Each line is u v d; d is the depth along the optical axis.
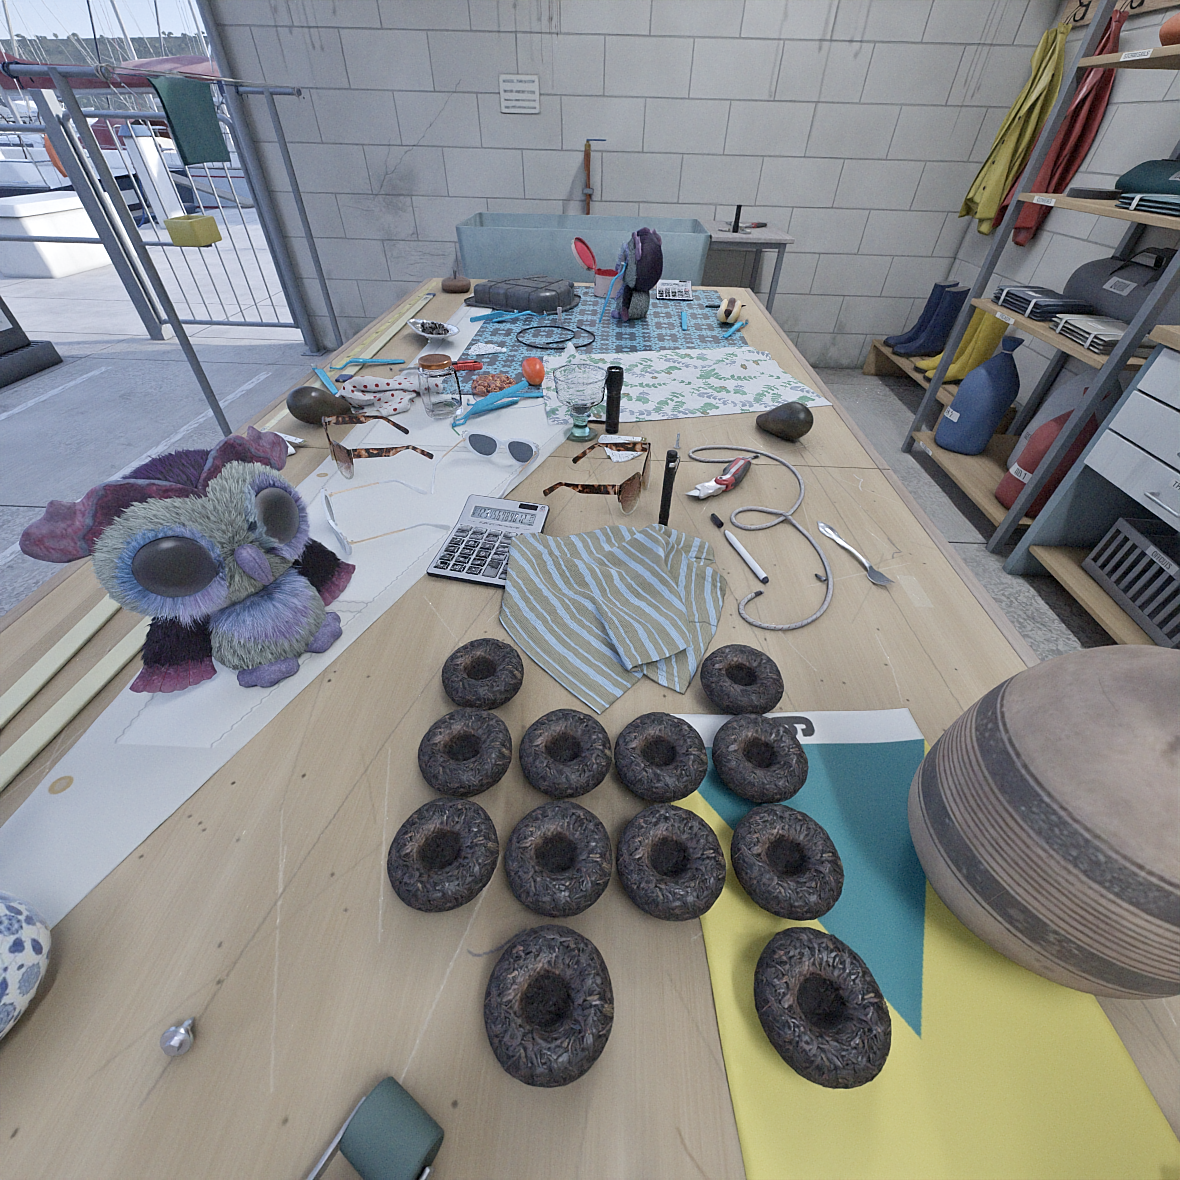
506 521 0.736
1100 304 1.949
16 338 3.182
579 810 0.405
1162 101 2.003
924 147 2.852
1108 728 0.275
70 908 0.385
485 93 2.773
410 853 0.380
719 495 0.836
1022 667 0.579
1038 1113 0.314
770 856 0.403
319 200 3.109
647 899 0.363
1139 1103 0.318
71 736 0.490
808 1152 0.300
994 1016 0.349
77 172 3.143
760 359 1.306
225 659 0.521
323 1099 0.313
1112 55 1.628
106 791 0.451
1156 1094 0.322
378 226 3.184
